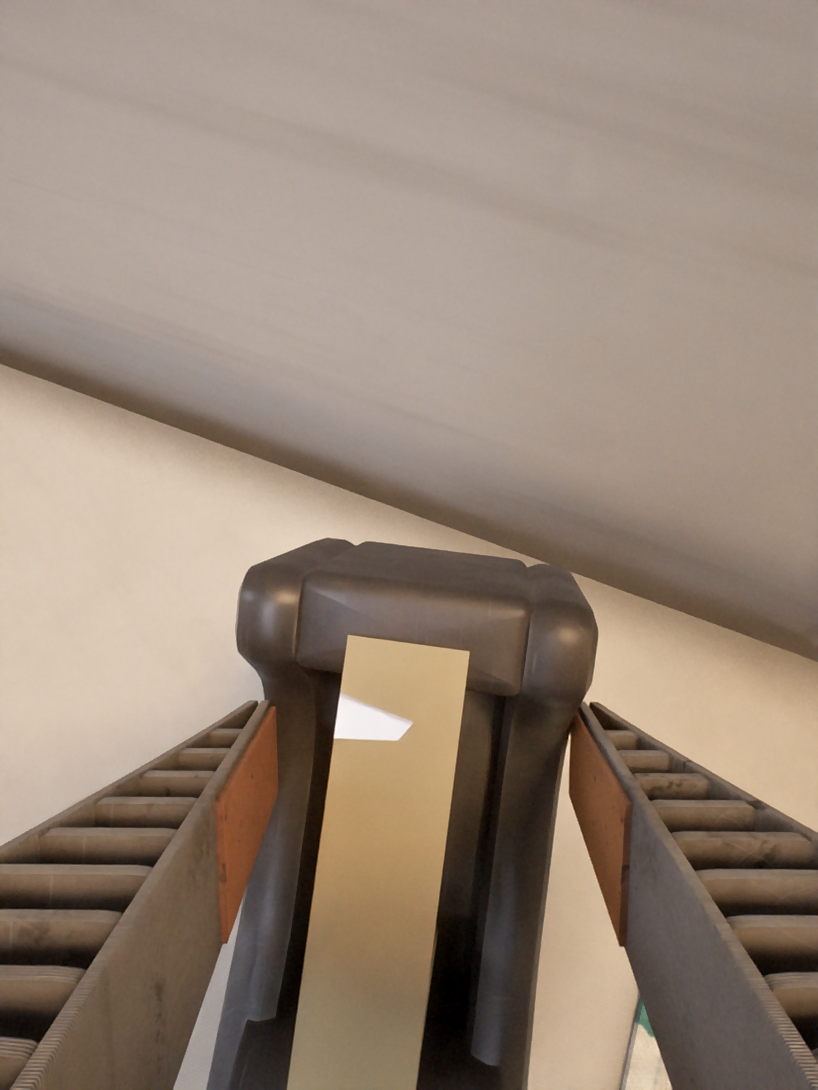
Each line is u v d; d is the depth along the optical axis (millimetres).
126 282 262
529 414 243
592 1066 232
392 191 179
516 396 237
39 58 182
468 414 257
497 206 171
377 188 180
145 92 179
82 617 273
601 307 188
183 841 98
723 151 140
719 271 165
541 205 166
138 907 84
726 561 284
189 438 295
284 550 281
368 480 341
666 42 126
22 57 184
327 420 301
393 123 161
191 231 222
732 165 141
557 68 137
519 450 266
